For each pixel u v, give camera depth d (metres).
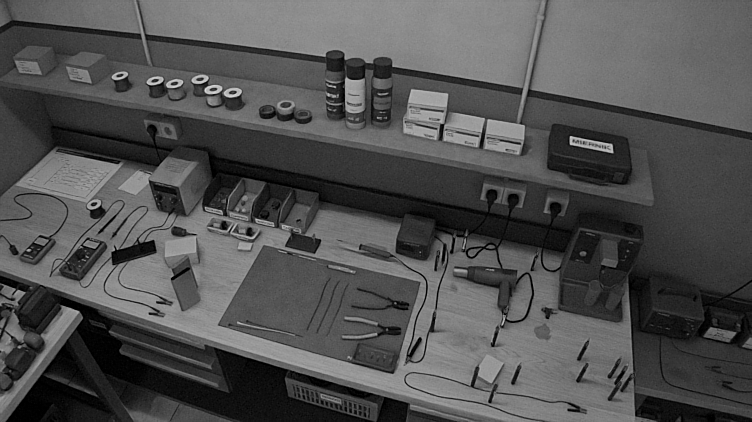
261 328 1.763
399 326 1.777
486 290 1.892
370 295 1.871
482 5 1.557
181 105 1.834
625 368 1.546
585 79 1.605
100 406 2.230
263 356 1.693
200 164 2.163
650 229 1.879
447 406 1.570
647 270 2.001
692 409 2.244
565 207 1.875
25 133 2.328
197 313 1.807
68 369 2.617
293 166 2.196
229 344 1.720
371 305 1.824
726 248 1.828
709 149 1.617
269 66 1.917
